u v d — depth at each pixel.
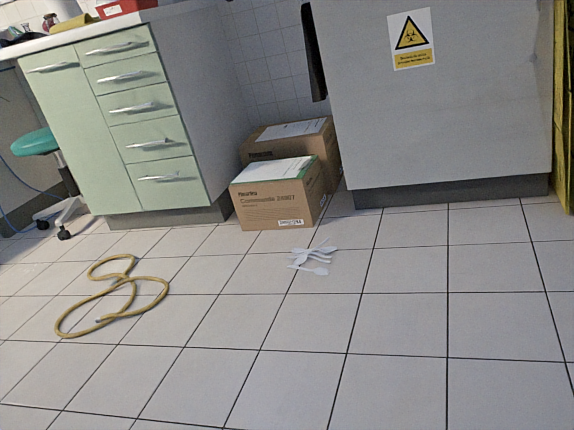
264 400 1.097
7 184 2.526
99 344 1.452
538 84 1.401
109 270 1.893
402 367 1.089
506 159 1.537
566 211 1.470
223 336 1.345
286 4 2.027
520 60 1.382
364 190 1.808
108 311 1.613
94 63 1.763
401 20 1.419
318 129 2.002
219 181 2.024
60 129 1.969
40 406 1.260
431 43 1.427
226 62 2.161
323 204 1.948
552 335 1.070
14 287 1.958
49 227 2.524
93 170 2.031
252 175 1.877
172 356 1.318
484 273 1.325
